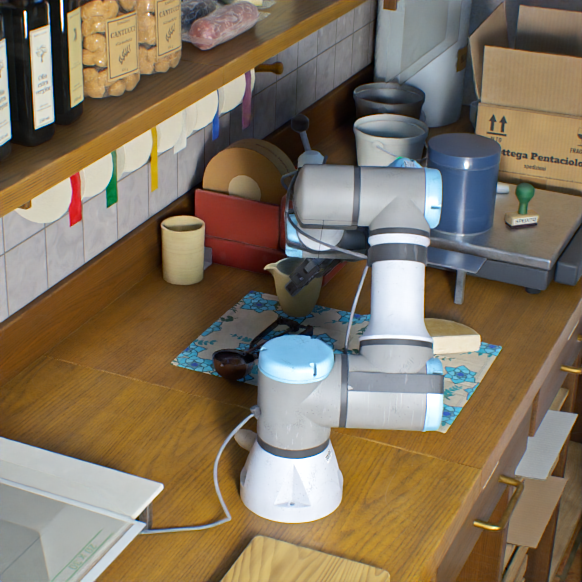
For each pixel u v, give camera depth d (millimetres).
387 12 2907
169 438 1810
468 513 1793
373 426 1616
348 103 2976
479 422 1870
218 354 1963
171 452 1780
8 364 1919
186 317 2127
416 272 1635
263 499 1646
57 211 1645
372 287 1650
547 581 2788
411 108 2764
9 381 1932
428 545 1615
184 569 1560
